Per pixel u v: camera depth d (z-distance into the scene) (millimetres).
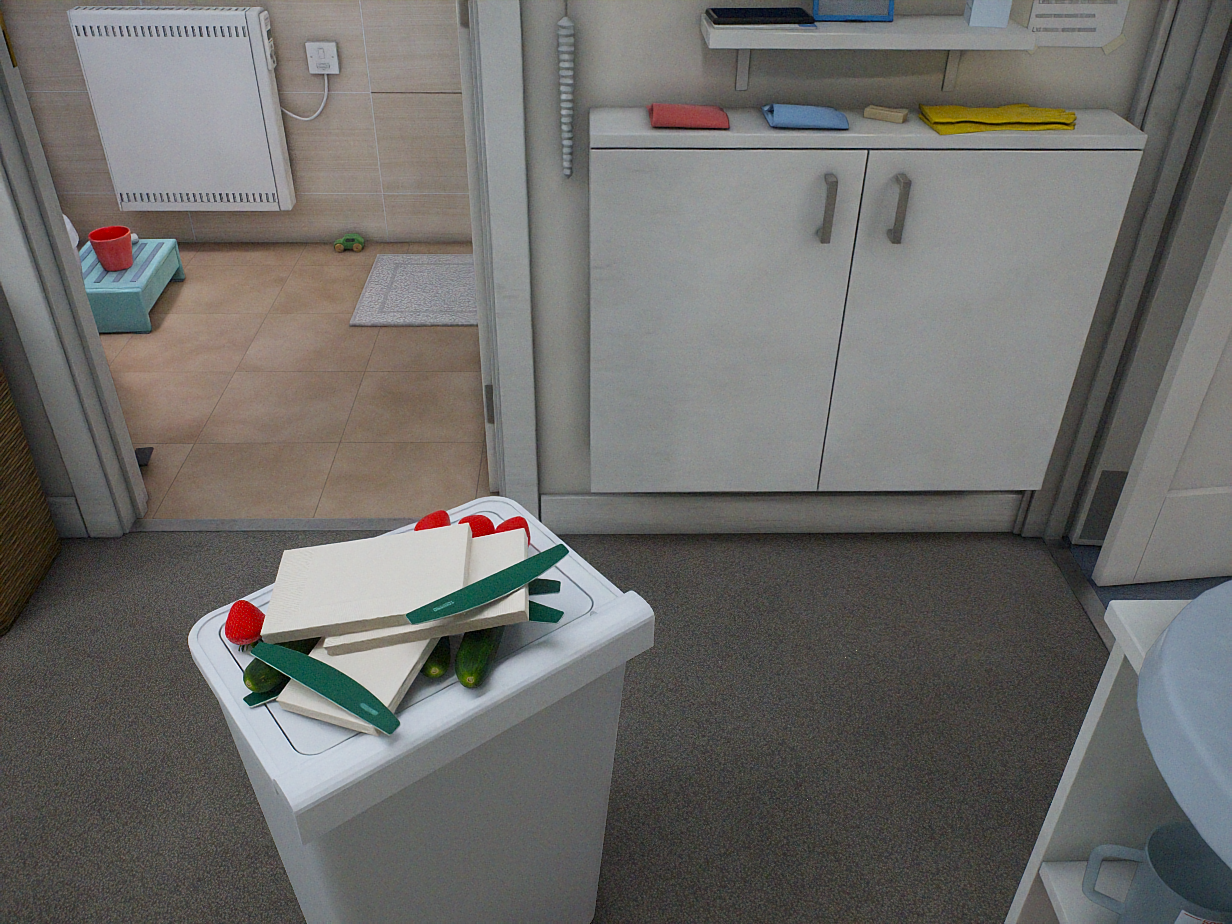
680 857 1498
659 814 1559
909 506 2092
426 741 950
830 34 1465
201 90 2967
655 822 1547
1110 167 1573
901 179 1552
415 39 3013
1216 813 665
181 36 2889
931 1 1565
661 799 1581
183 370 2658
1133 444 1949
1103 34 1596
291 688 983
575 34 1580
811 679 1790
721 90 1632
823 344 1735
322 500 2203
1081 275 1674
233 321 2888
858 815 1561
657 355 1740
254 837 1519
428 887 1093
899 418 1822
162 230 3324
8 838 1514
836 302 1691
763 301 1687
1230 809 655
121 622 1890
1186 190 1690
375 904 1046
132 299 2762
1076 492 2061
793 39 1468
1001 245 1641
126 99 2977
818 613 1928
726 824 1545
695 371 1759
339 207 3294
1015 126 1568
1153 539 1932
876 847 1515
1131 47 1609
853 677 1795
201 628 1079
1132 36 1600
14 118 1681
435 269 3172
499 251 1760
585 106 1642
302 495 2217
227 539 2091
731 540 2104
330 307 2967
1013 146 1552
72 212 3283
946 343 1739
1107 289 1810
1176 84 1613
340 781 906
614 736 1188
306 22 2980
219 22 2865
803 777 1618
